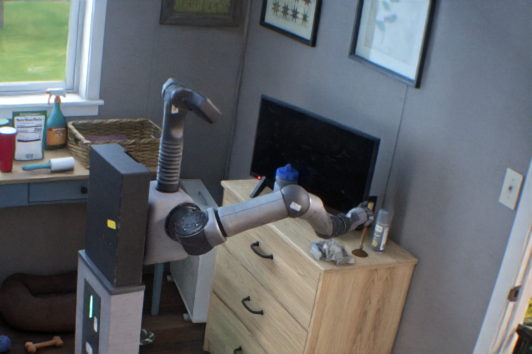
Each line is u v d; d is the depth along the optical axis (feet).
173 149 6.943
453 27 7.634
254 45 11.554
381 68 8.769
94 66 10.945
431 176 8.299
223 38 11.624
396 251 8.732
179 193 7.160
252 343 9.807
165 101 6.809
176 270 12.714
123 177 6.496
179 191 7.215
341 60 9.569
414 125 8.453
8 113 10.740
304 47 10.308
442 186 8.153
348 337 8.807
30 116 10.237
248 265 9.694
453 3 7.568
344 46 9.469
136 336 7.336
